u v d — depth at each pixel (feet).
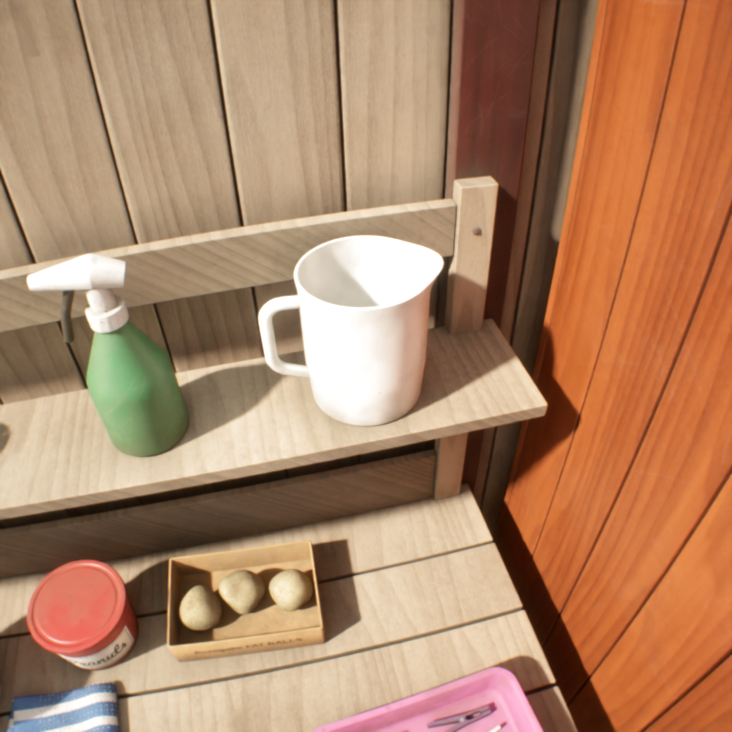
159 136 1.692
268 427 1.939
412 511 2.922
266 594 2.592
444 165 2.009
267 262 1.886
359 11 1.589
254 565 2.690
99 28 1.453
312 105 1.744
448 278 2.143
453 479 2.879
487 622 2.478
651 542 1.889
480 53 1.660
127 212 1.833
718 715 1.608
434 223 1.934
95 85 1.571
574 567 2.494
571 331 2.204
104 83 1.551
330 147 1.848
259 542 2.810
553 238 2.284
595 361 2.082
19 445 1.895
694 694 1.722
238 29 1.548
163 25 1.492
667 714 1.887
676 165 1.460
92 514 2.539
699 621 1.668
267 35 1.578
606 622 2.271
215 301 2.120
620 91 1.612
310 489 2.702
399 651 2.398
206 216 1.900
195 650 2.301
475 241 2.002
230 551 2.588
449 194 1.986
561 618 2.708
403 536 2.818
